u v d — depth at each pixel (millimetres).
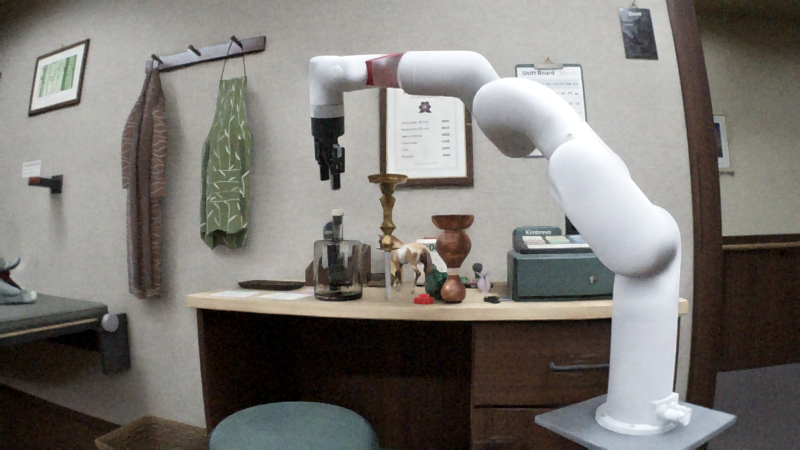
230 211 1480
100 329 1488
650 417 511
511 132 684
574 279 882
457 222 904
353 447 754
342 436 787
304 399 1443
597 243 515
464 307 876
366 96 1491
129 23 1729
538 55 1394
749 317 2346
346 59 851
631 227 482
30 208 1796
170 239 1607
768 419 1583
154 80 1584
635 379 527
